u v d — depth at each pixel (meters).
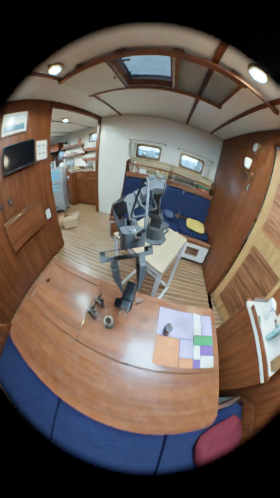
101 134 1.664
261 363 0.175
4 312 0.395
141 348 0.370
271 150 0.375
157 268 0.661
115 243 0.865
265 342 0.237
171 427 0.134
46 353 0.225
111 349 0.344
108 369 0.285
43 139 0.611
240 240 0.960
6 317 0.410
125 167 2.030
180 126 1.418
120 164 2.006
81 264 1.460
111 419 0.142
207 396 0.216
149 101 0.906
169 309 0.514
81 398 0.168
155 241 0.833
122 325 0.425
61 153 2.436
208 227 1.833
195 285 1.572
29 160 0.532
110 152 1.881
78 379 0.218
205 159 1.644
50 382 0.151
